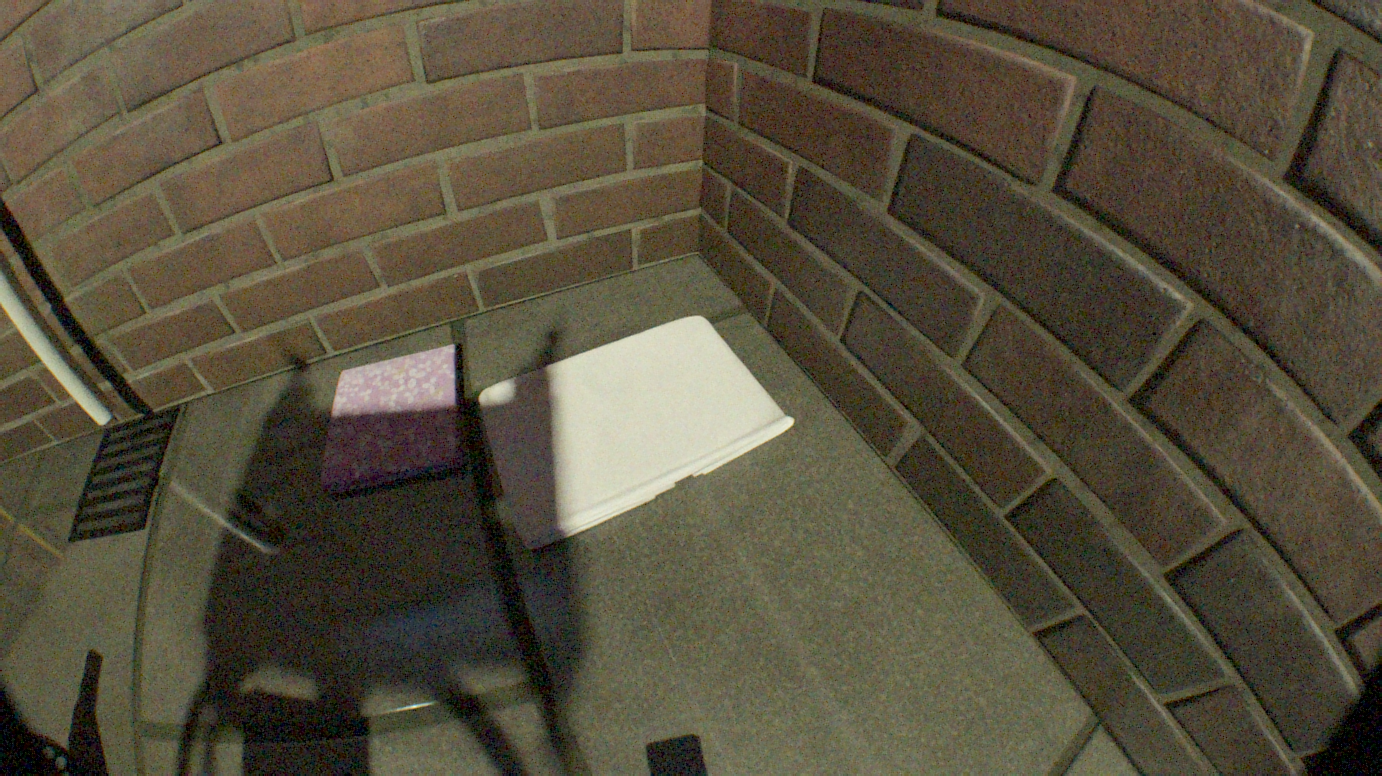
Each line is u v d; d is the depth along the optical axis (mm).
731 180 519
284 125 302
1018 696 191
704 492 368
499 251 508
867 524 338
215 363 366
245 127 278
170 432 316
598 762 186
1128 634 146
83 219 189
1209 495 114
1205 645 90
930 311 300
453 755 172
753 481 377
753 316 559
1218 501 108
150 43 173
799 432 420
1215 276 112
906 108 269
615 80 451
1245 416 98
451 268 489
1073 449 203
